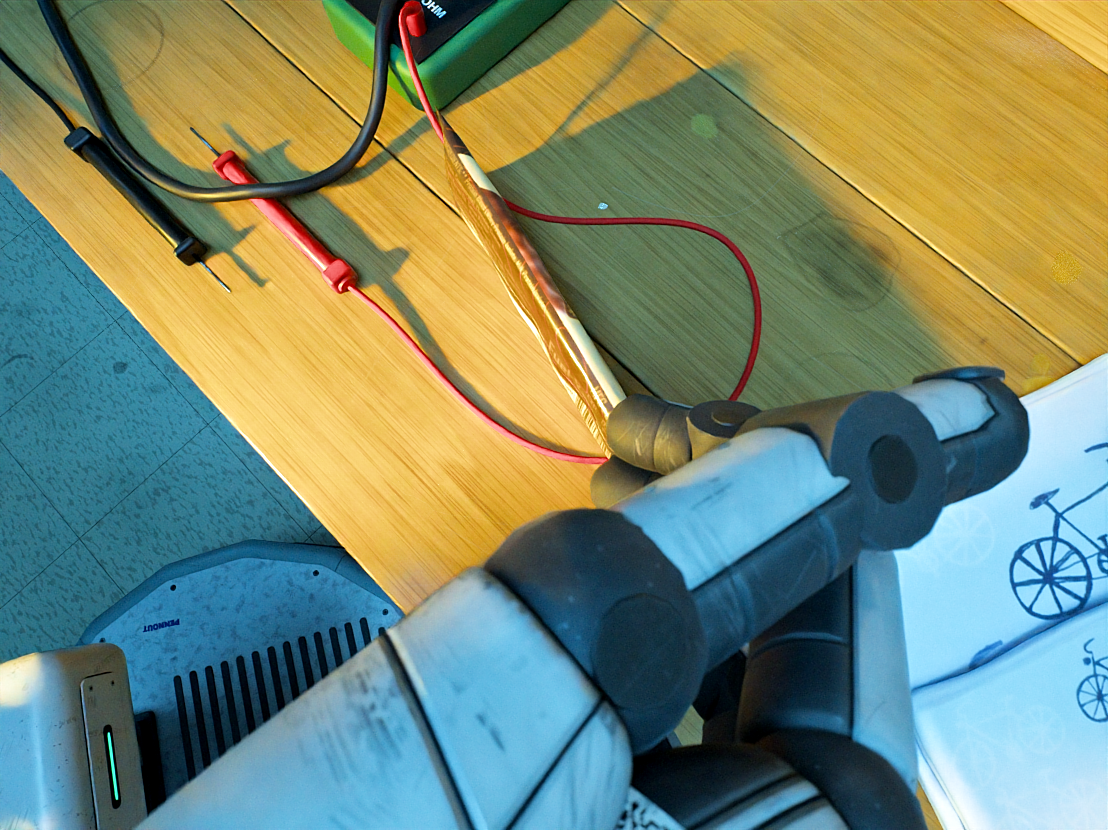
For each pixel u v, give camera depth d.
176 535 1.198
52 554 1.195
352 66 0.361
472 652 0.069
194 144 0.351
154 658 0.898
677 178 0.340
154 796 0.847
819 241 0.330
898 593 0.111
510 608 0.072
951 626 0.277
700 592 0.079
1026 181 0.335
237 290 0.330
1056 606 0.282
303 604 0.910
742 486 0.088
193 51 0.366
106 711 0.417
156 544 1.195
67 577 1.184
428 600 0.080
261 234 0.338
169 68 0.363
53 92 0.361
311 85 0.359
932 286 0.323
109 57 0.366
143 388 1.267
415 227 0.337
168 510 1.209
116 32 0.370
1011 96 0.347
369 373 0.318
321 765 0.061
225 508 1.208
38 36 0.370
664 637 0.074
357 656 0.076
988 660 0.275
